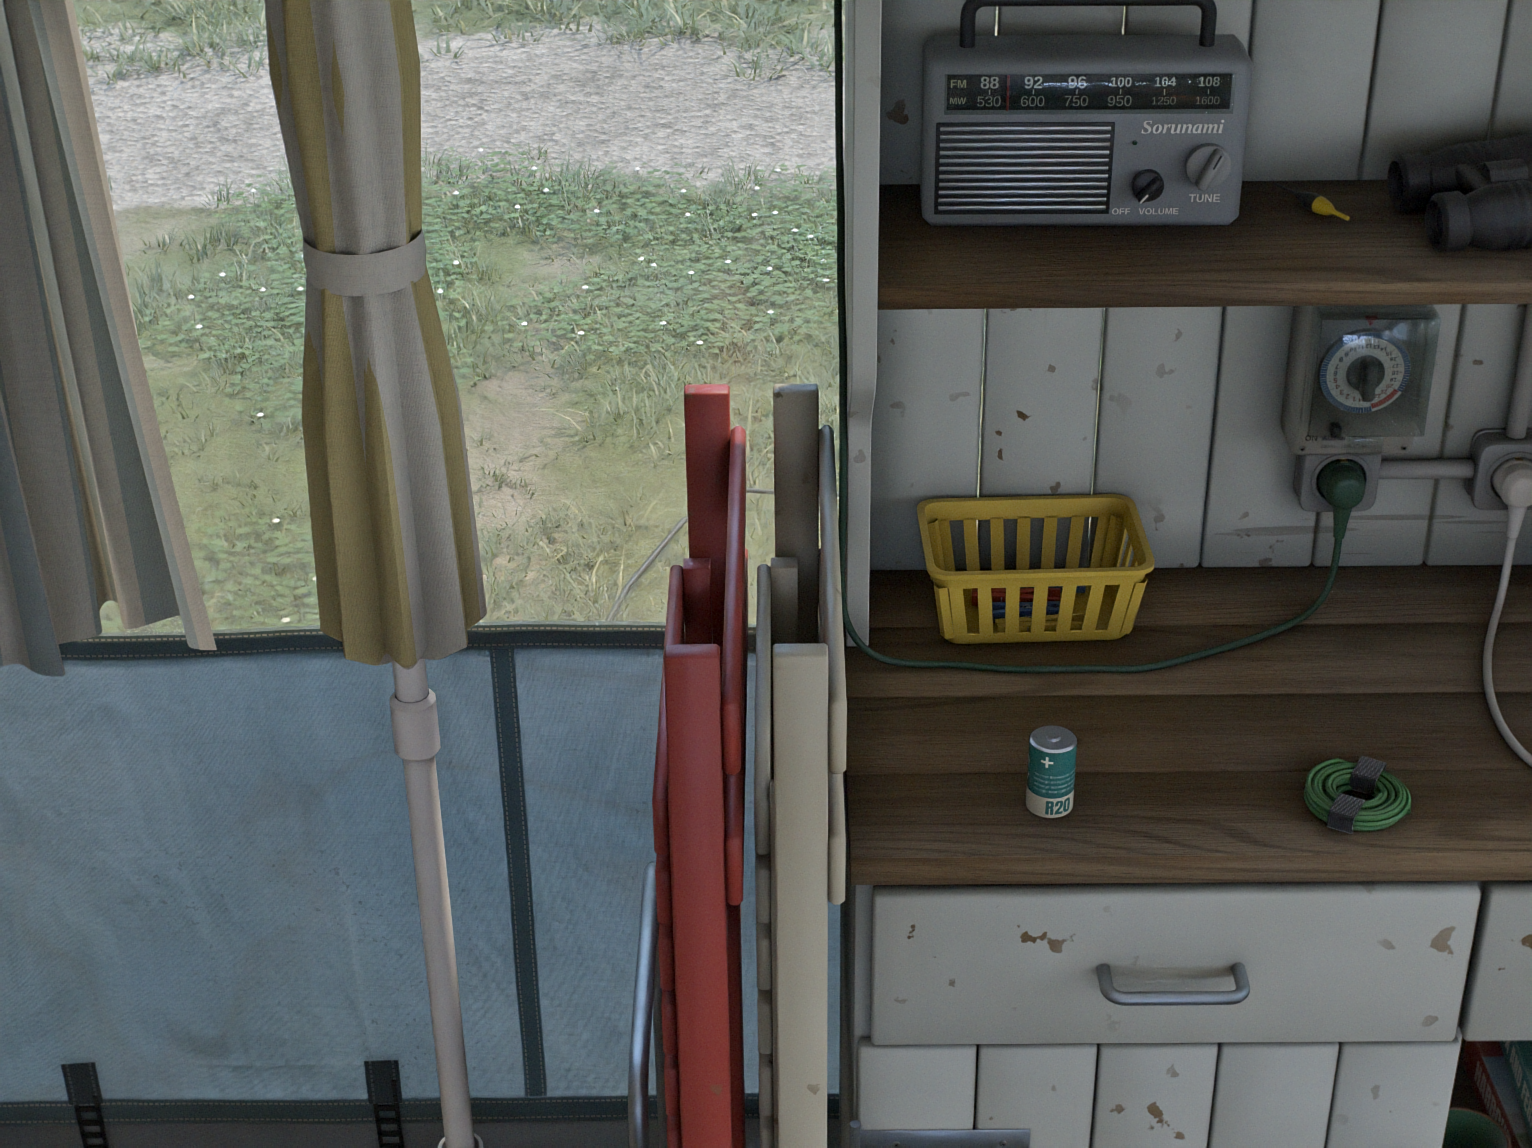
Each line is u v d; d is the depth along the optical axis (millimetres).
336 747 2153
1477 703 1777
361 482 1651
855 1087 1746
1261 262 1643
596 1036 2317
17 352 1871
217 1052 2327
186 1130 2378
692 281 5762
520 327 5483
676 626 1807
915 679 1814
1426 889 1631
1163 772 1707
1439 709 1771
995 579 1812
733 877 1596
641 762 2157
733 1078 2175
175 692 2113
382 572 1679
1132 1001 1630
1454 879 1630
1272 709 1773
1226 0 1707
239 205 6164
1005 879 1631
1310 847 1626
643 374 5328
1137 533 1857
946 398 1873
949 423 1884
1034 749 1634
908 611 1901
